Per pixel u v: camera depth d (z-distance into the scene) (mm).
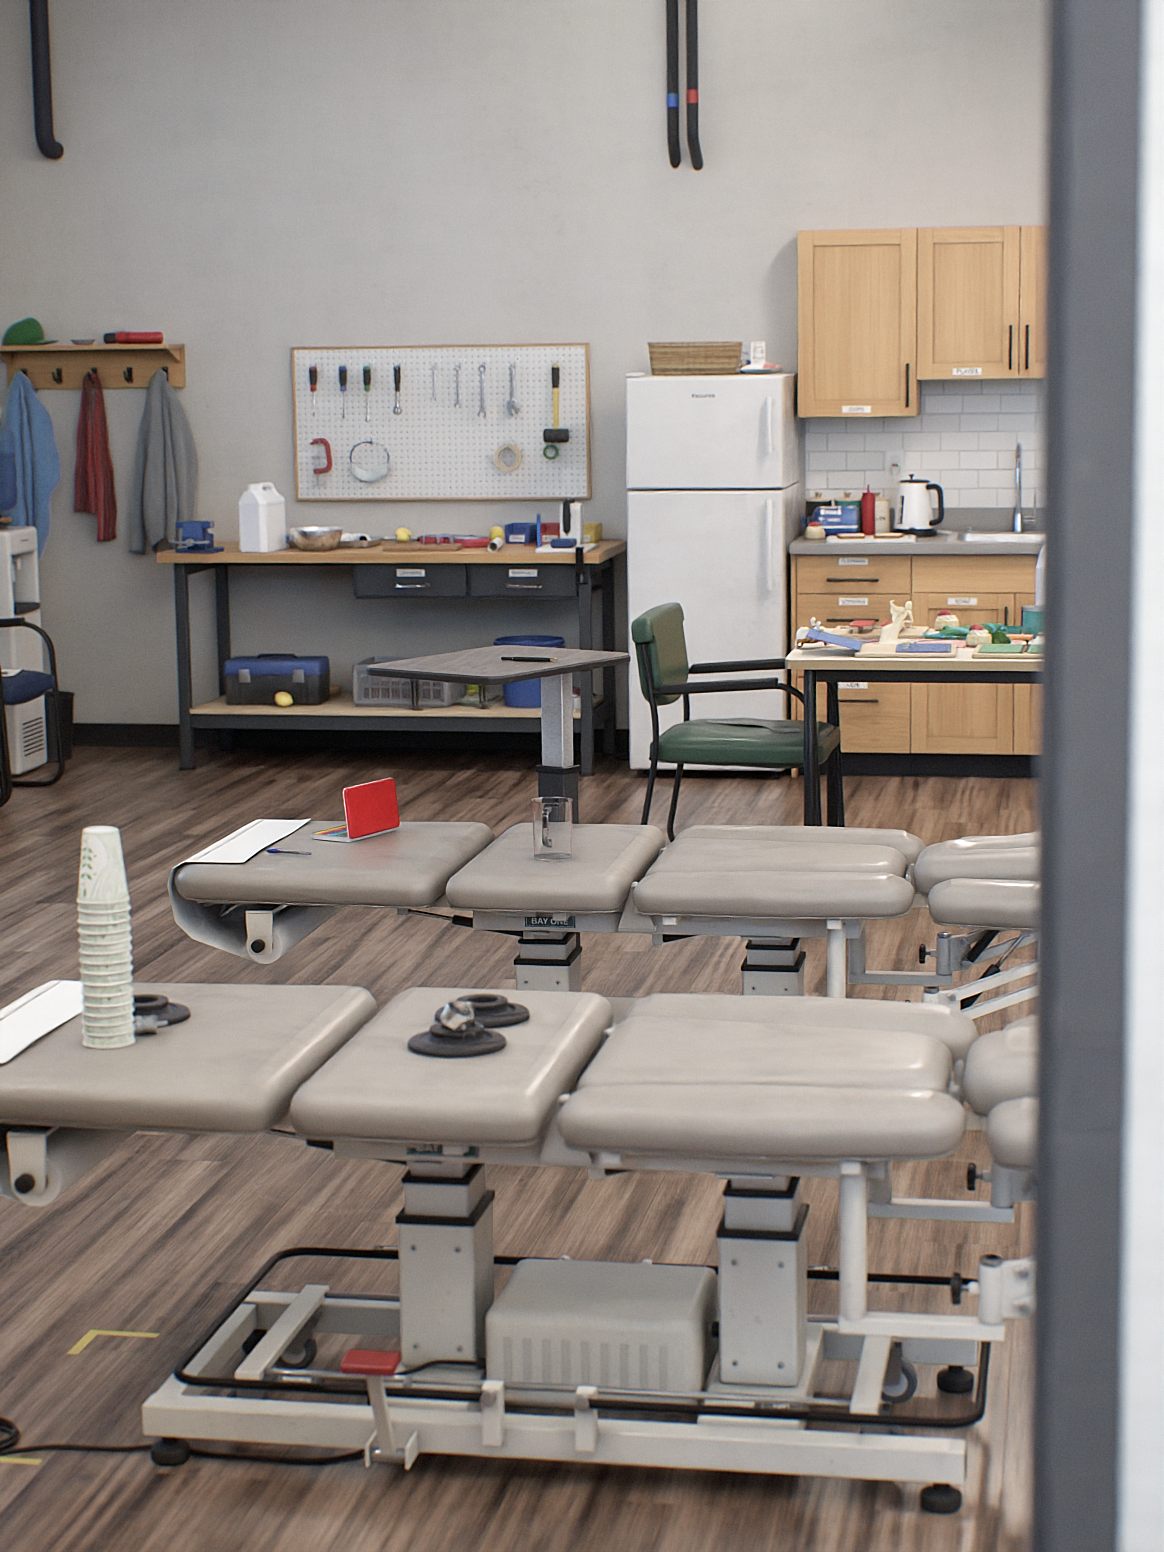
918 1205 4460
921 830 9538
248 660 11192
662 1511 4015
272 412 11482
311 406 11421
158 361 11514
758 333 11071
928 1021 4364
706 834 6244
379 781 6236
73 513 11706
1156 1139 1710
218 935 6048
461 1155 4127
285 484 11519
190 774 11023
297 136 11284
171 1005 4456
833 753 9068
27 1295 4971
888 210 10905
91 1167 4298
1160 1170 1713
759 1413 3968
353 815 6147
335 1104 3977
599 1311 4198
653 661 8532
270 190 11339
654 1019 4373
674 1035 4259
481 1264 4318
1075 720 1676
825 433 11074
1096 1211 1720
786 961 5944
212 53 11295
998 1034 4195
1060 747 1680
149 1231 5322
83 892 4202
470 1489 4101
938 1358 4447
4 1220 5402
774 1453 4026
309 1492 4099
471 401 11297
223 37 11276
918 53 10792
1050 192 1683
